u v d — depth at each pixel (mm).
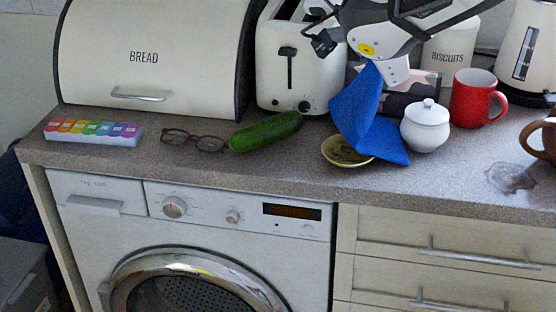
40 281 1532
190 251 1175
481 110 1046
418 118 977
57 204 1201
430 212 936
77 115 1145
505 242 978
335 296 1147
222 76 1079
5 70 1734
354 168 983
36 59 1683
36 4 1568
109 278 1317
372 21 660
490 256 1002
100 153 1035
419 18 621
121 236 1215
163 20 1114
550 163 983
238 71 1067
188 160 1012
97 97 1152
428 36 642
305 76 1050
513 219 907
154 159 1017
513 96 1135
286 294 1213
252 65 1157
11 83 1760
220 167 993
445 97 1174
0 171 1685
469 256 951
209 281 1168
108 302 1310
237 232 1130
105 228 1211
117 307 1296
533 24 1067
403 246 1026
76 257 1295
